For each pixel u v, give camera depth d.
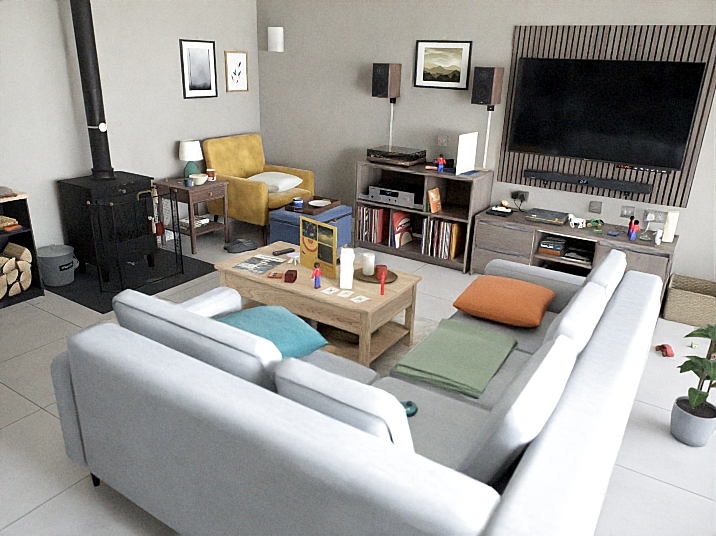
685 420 2.532
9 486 2.202
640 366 2.142
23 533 1.991
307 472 1.362
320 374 1.531
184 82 4.925
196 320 1.784
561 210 4.419
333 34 5.091
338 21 5.025
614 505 2.206
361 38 4.948
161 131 4.857
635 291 2.379
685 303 3.750
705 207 3.874
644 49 3.787
